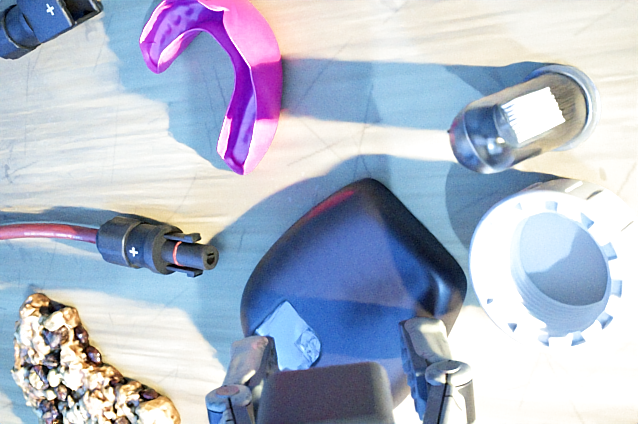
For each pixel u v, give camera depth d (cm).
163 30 31.9
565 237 24.9
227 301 33.6
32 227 37.6
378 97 27.8
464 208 27.0
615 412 25.7
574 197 22.5
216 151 32.2
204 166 32.7
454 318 27.7
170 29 31.7
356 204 27.8
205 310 34.4
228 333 34.0
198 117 32.3
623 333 25.0
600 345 25.5
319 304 29.0
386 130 27.9
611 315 22.5
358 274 28.0
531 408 27.3
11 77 37.9
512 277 25.2
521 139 20.1
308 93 29.3
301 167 30.2
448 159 26.9
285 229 31.2
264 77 28.4
